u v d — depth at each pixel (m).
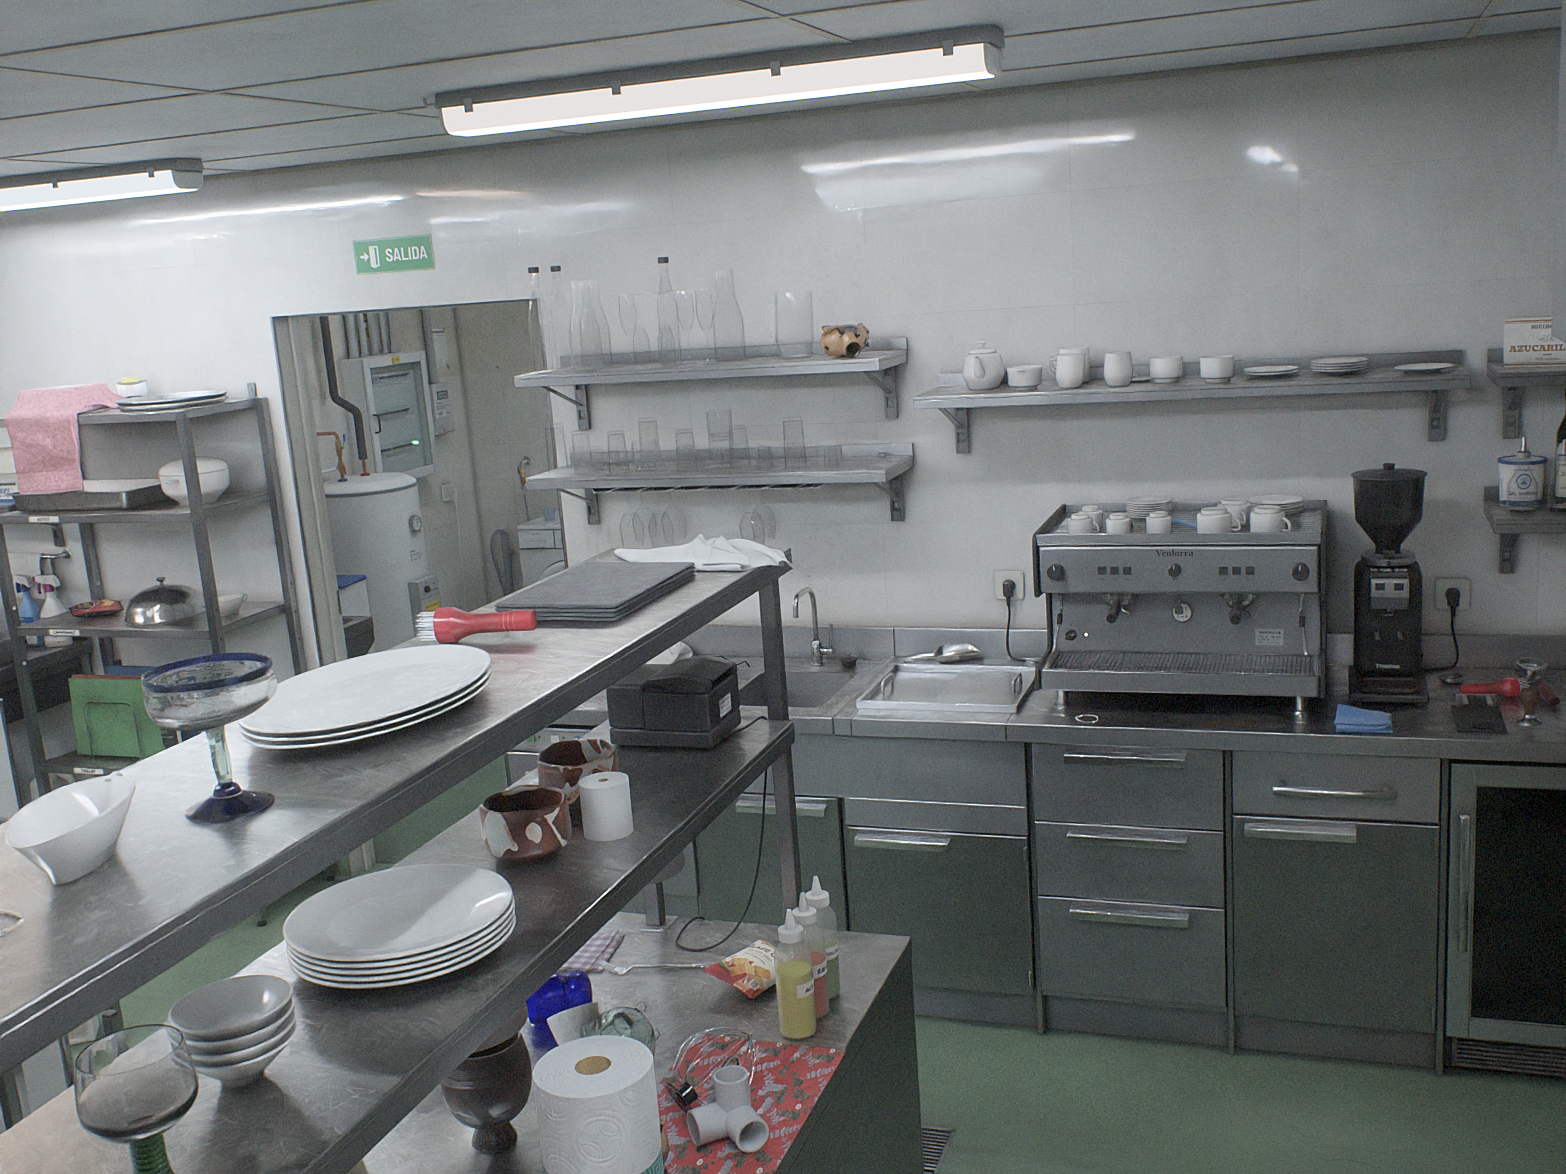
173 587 5.270
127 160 4.387
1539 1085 3.713
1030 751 3.949
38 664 5.500
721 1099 2.127
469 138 4.485
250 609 5.293
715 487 4.410
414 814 6.214
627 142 4.586
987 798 3.997
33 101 3.045
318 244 5.024
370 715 1.689
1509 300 3.889
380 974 1.723
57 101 3.070
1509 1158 3.436
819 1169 2.250
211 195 5.120
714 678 2.521
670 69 3.192
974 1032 4.161
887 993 2.587
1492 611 4.069
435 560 8.247
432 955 1.722
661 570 2.383
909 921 4.154
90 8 2.156
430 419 7.937
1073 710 3.978
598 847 2.132
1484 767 3.559
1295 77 3.938
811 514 4.657
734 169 4.494
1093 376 4.263
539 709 1.805
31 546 5.735
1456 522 4.049
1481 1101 3.664
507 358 8.373
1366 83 3.887
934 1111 3.793
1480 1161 3.433
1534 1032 3.657
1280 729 3.708
